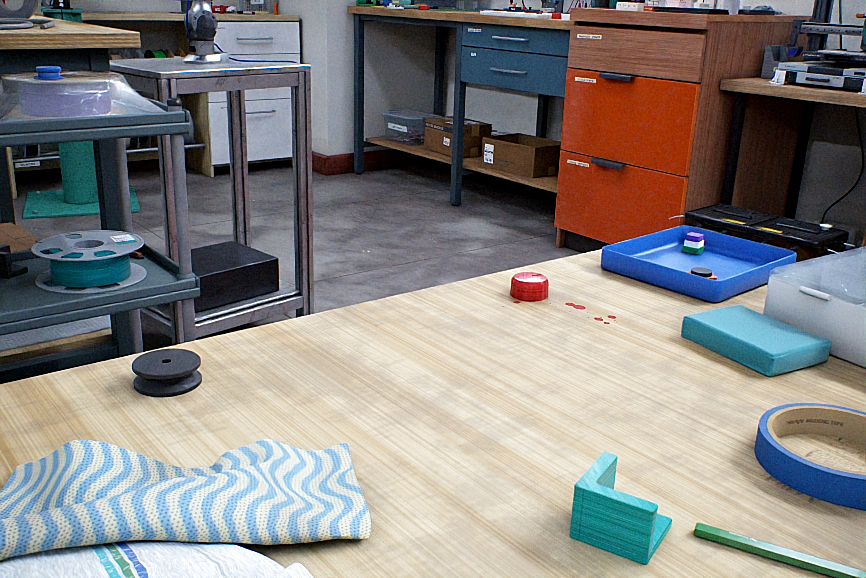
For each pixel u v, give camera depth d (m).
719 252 0.906
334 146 4.796
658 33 2.994
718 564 0.413
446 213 4.085
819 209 3.406
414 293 0.765
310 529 0.409
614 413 0.558
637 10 3.087
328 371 0.605
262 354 0.629
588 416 0.553
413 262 3.343
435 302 0.744
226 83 2.178
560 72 3.515
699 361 0.642
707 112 2.985
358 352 0.638
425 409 0.555
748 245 0.884
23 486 0.449
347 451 0.490
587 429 0.537
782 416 0.529
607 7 3.261
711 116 3.005
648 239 0.894
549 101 4.447
